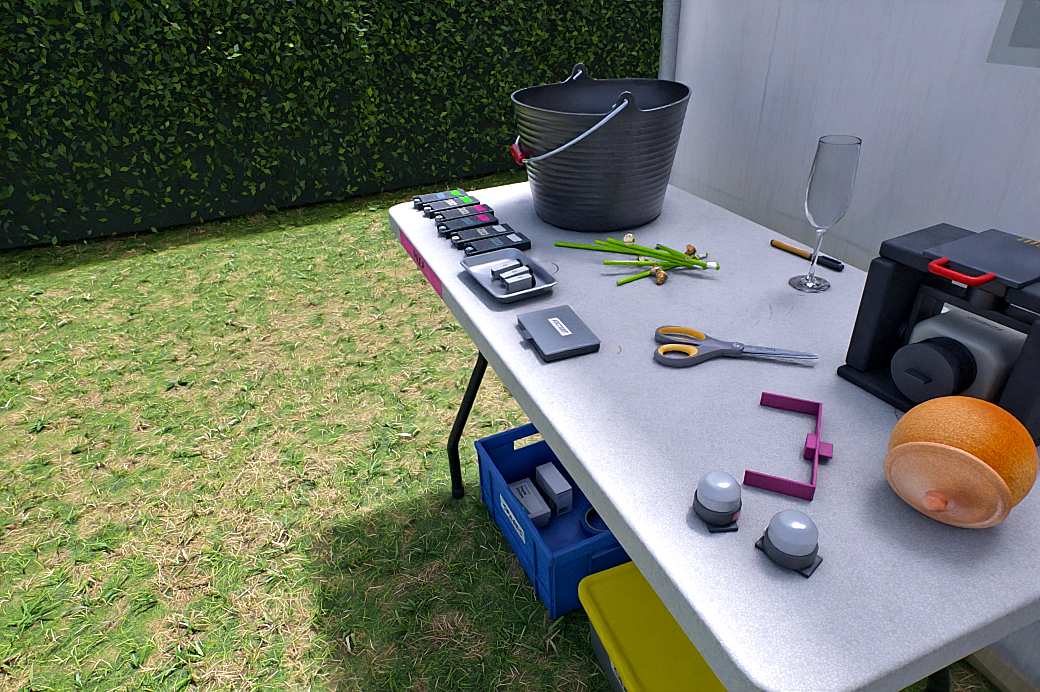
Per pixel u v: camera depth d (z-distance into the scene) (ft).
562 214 3.979
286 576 4.864
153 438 6.417
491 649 4.259
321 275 9.576
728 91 4.700
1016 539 1.863
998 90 3.086
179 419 6.666
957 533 1.888
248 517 5.433
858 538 1.885
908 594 1.722
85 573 5.026
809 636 1.631
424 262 3.806
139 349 7.940
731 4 4.477
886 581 1.759
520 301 3.261
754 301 3.142
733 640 1.629
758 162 4.595
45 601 4.827
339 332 8.072
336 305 8.714
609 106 4.456
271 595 4.753
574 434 2.343
